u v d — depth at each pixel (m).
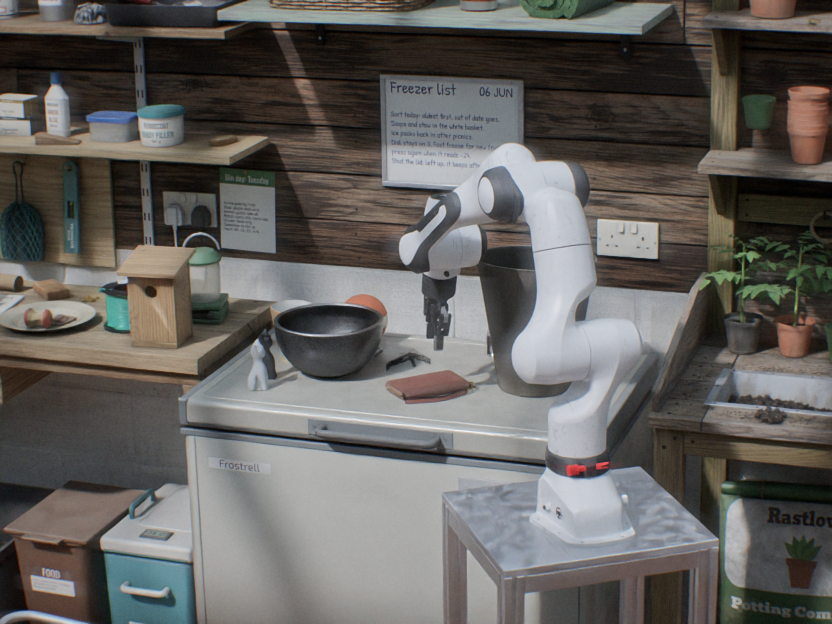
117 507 4.917
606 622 4.203
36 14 4.783
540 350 3.514
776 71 4.291
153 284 4.449
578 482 3.587
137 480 5.161
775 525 4.349
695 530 3.606
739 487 4.389
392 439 4.060
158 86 4.806
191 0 4.666
